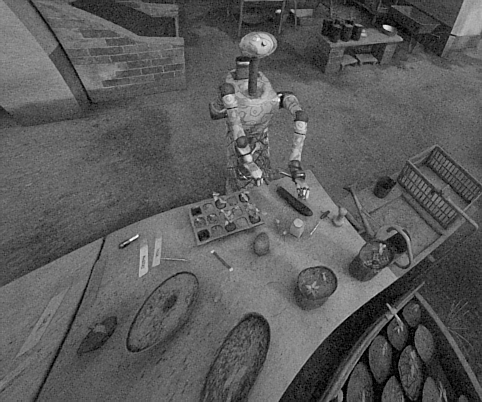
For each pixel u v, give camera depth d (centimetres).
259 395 58.1
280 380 60.0
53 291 65.1
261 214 101.6
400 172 176.0
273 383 59.5
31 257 116.1
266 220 99.9
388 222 152.7
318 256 92.6
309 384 101.0
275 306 71.0
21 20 136.9
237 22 379.2
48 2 149.4
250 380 51.0
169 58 220.9
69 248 118.8
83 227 125.3
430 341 110.8
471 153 296.6
